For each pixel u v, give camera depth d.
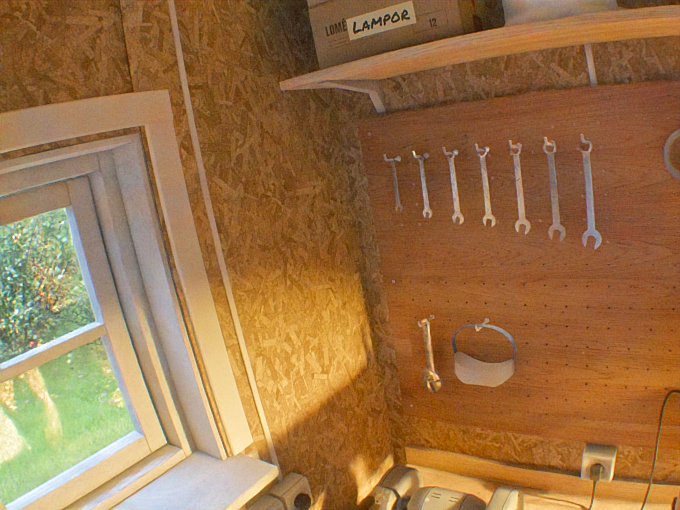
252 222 1.033
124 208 0.887
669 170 0.762
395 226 1.236
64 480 0.808
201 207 0.924
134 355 0.953
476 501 1.014
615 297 0.953
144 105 0.805
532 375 1.125
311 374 1.186
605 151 0.884
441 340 1.254
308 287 1.179
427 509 1.037
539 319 1.076
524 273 1.069
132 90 0.793
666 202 0.834
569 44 0.855
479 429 1.296
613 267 0.940
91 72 0.724
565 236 0.987
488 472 1.296
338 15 0.931
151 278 0.898
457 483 1.324
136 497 0.856
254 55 1.029
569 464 1.152
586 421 1.065
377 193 1.238
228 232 0.980
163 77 0.843
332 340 1.254
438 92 1.090
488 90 1.019
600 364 1.011
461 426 1.329
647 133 0.820
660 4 0.737
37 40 0.638
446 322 1.230
